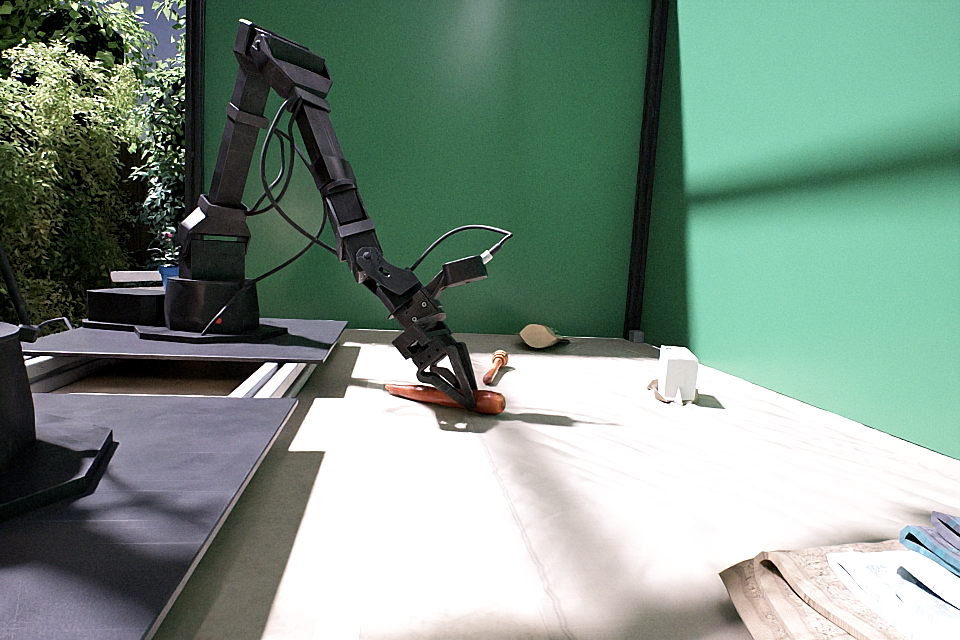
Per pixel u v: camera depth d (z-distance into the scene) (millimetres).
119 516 275
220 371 791
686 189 1162
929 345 617
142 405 458
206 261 808
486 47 1244
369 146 1233
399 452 516
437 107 1245
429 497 424
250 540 347
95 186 4549
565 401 734
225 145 766
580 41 1274
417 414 640
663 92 1278
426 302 648
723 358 1010
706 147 1091
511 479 466
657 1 1259
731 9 1020
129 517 274
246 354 693
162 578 227
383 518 387
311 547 343
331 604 289
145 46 10600
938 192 613
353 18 1194
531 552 352
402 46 1216
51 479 290
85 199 4369
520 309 1335
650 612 297
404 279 647
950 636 225
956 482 513
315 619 277
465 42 1235
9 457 299
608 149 1316
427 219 1274
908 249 648
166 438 386
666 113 1260
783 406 777
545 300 1341
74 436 354
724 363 1006
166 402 471
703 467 519
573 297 1351
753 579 294
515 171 1290
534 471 487
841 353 742
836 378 749
